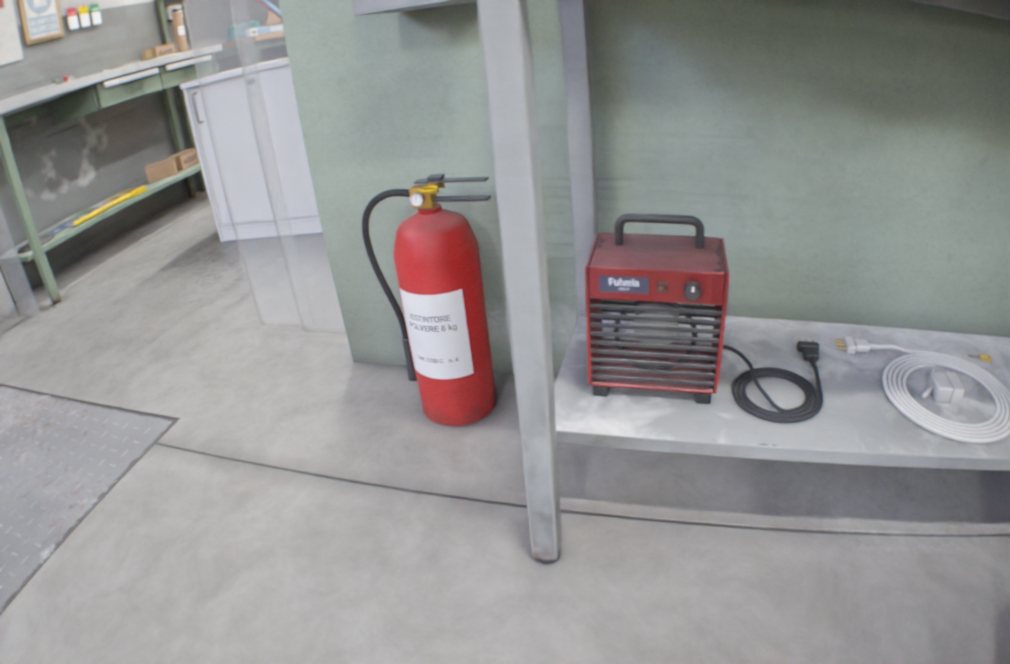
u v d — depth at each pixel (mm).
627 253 851
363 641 806
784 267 1076
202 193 3481
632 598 835
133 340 1738
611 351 886
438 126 1106
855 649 695
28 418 1391
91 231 2749
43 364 1671
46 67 2252
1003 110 783
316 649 794
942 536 826
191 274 2190
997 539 790
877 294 1046
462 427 1225
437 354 1136
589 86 931
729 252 1093
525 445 784
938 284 993
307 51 1077
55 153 2431
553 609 834
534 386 729
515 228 625
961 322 1015
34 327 1964
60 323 1956
